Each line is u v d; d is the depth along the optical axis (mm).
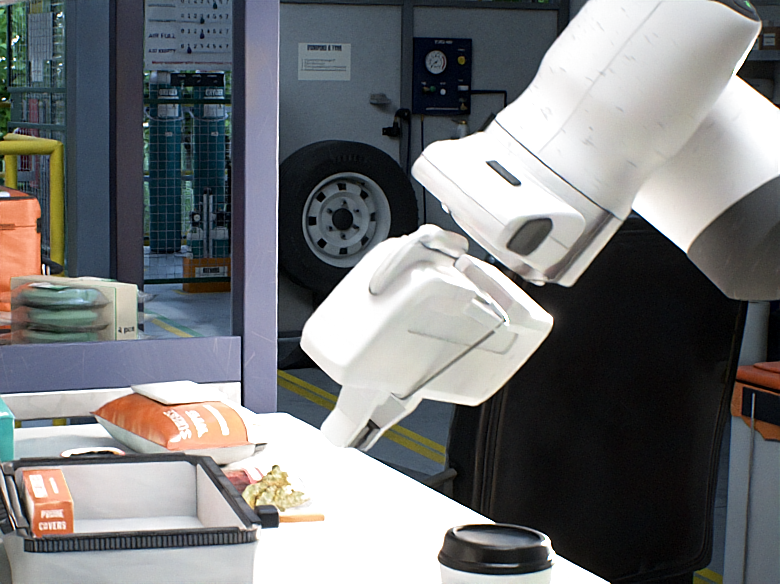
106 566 1147
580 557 2647
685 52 888
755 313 6378
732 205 947
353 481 1584
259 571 1182
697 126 923
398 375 932
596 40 900
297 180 7854
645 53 889
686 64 889
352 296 887
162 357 1886
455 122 8441
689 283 2599
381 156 7981
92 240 5067
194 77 10068
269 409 1935
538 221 883
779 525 3421
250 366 1921
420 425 6473
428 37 8332
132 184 2412
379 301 881
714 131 956
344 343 884
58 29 11085
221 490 1287
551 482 2586
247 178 1890
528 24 8505
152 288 10563
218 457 1608
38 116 12154
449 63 8355
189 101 10095
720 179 951
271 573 1287
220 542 1161
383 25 8244
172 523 1373
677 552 2753
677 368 2652
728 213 949
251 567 1172
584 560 2652
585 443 2608
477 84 8454
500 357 1025
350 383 895
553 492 2593
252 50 1872
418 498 1522
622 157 907
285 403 6887
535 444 2544
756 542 3493
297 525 1427
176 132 12571
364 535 1397
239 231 1910
